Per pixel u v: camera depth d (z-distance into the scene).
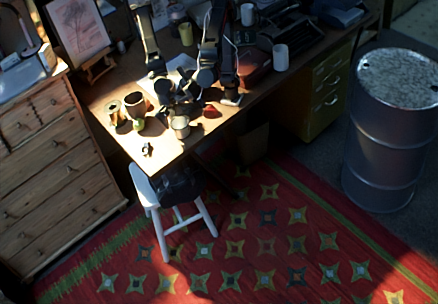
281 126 2.566
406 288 1.696
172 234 2.090
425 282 1.697
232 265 1.919
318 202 2.110
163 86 1.348
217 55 1.219
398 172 1.765
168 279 1.906
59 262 2.045
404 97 1.554
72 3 1.684
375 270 1.787
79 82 1.911
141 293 1.868
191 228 2.103
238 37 1.965
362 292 1.722
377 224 1.960
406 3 3.263
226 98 1.617
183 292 1.848
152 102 1.701
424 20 3.328
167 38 2.087
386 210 1.992
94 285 1.923
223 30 1.290
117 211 2.250
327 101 2.228
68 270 2.001
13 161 1.543
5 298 1.579
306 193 2.162
